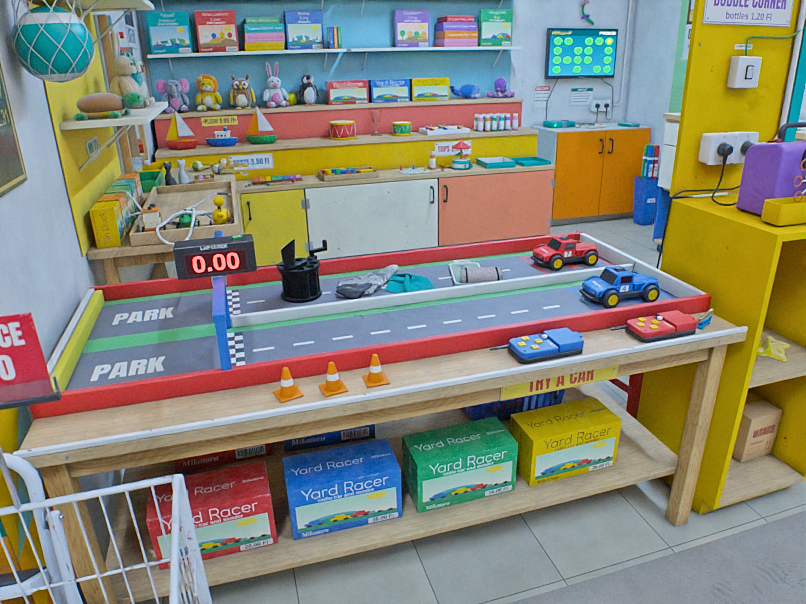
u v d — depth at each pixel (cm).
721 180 159.4
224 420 107.4
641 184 441.3
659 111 437.7
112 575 129.6
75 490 108.1
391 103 394.4
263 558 134.3
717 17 147.1
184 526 78.9
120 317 154.0
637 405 199.6
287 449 171.2
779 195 139.8
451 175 371.4
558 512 170.9
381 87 394.8
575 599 142.7
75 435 105.1
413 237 379.3
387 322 148.1
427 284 171.3
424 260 188.7
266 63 374.1
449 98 426.7
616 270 155.7
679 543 158.2
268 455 169.6
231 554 135.5
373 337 140.4
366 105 390.1
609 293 151.8
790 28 155.0
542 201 397.1
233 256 131.9
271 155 361.0
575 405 164.2
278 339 140.3
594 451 158.0
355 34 394.5
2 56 123.6
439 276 178.0
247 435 114.4
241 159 356.6
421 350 129.3
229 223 197.9
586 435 154.8
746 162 146.0
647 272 170.2
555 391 193.8
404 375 123.6
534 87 445.3
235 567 131.9
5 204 117.1
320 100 403.8
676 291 159.4
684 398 168.1
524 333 135.7
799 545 155.3
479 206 384.9
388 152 381.7
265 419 109.8
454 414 187.9
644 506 172.0
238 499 131.3
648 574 148.9
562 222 457.2
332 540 139.3
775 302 173.1
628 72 463.6
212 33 354.4
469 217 385.7
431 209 375.9
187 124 363.3
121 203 189.2
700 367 147.0
